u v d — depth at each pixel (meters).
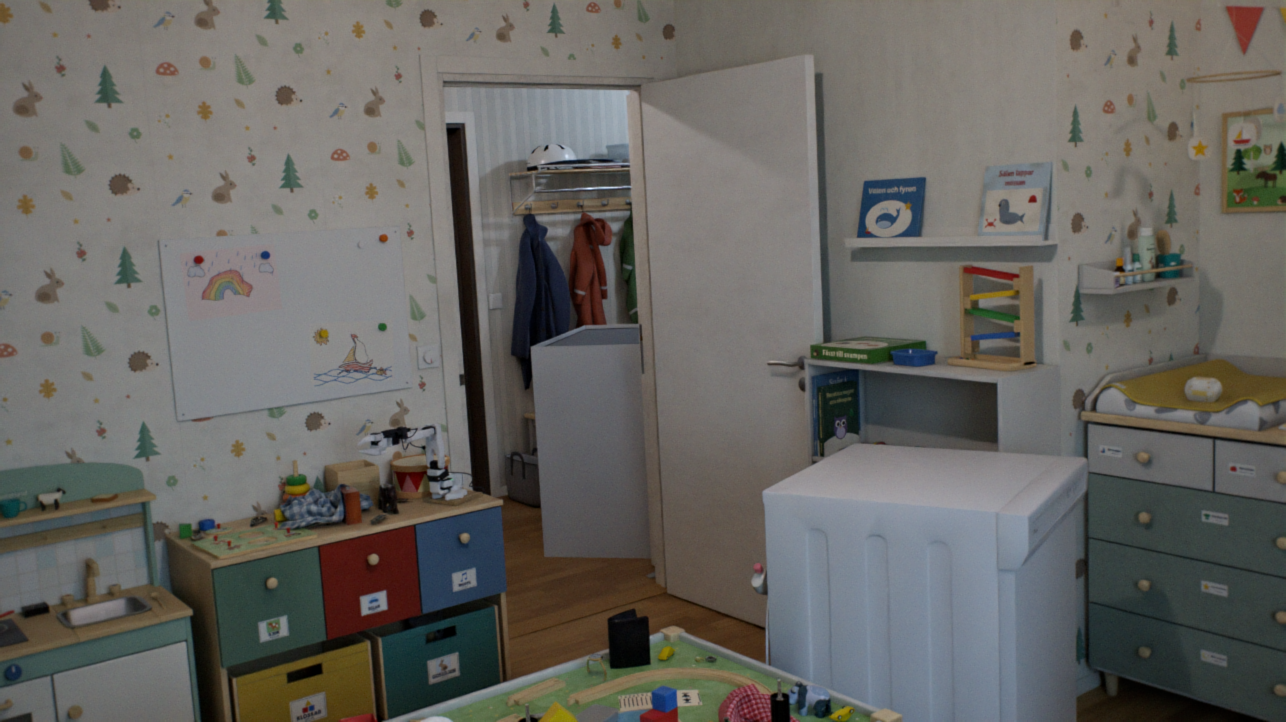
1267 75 3.483
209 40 3.698
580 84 4.552
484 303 6.640
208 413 3.764
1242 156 3.846
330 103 3.944
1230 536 3.310
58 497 3.426
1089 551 3.669
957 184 3.781
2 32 3.357
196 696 3.445
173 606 3.443
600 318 6.931
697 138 4.433
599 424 5.414
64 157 3.475
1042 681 2.893
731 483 4.515
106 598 3.552
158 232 3.647
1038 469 3.023
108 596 3.571
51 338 3.488
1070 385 3.612
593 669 2.962
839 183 4.177
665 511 4.866
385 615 3.698
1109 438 3.569
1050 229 3.523
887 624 2.829
